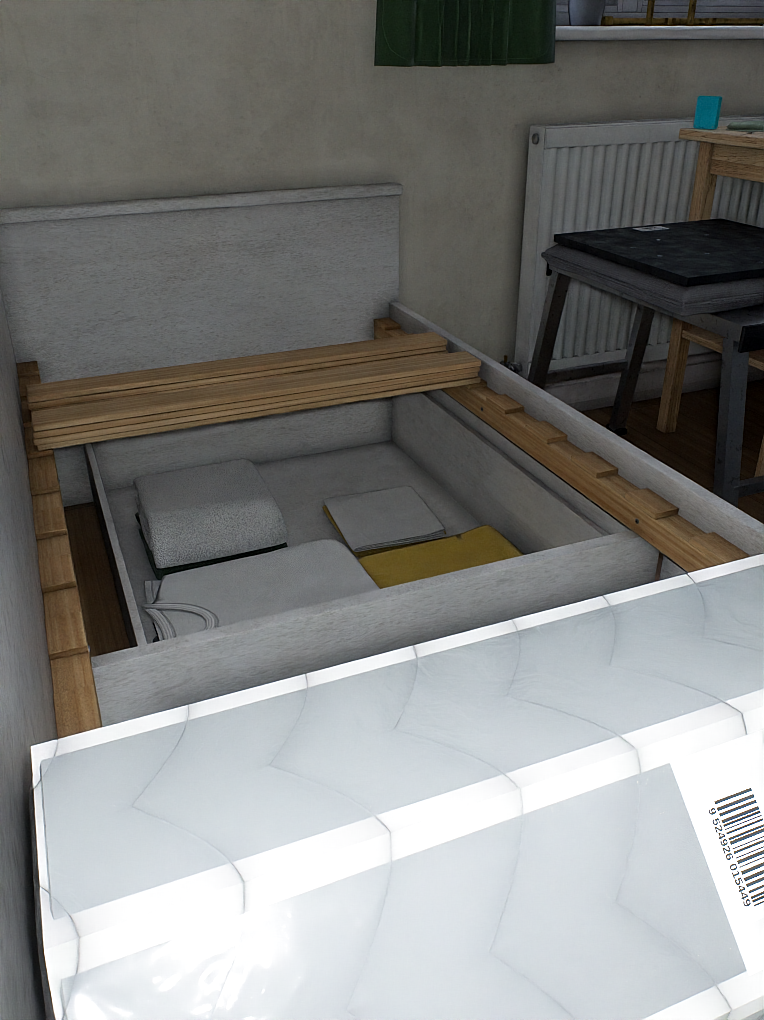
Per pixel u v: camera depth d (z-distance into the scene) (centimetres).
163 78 168.5
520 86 196.7
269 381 153.4
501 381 159.8
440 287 211.1
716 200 219.3
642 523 121.4
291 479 196.8
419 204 199.8
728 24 215.3
